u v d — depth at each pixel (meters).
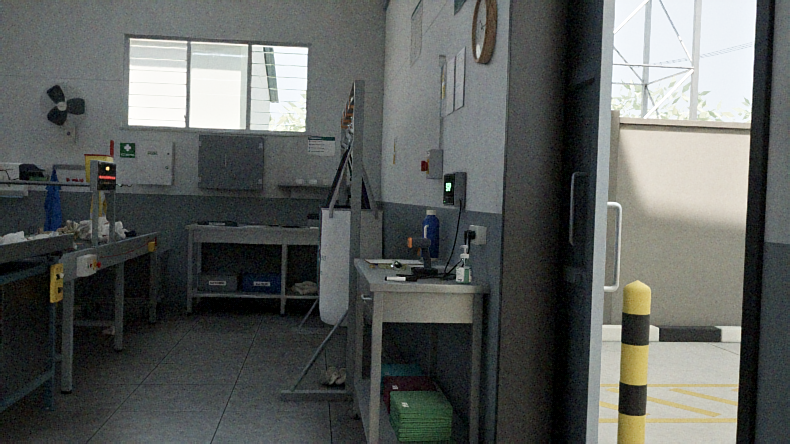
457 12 4.037
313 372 5.306
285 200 8.274
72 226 6.667
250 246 8.249
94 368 5.221
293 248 8.302
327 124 8.297
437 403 3.276
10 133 7.934
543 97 2.888
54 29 7.946
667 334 6.920
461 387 3.651
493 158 3.130
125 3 8.017
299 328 6.741
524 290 2.906
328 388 4.881
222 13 8.131
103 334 6.402
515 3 2.863
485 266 3.218
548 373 2.928
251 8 8.163
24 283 3.809
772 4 1.226
